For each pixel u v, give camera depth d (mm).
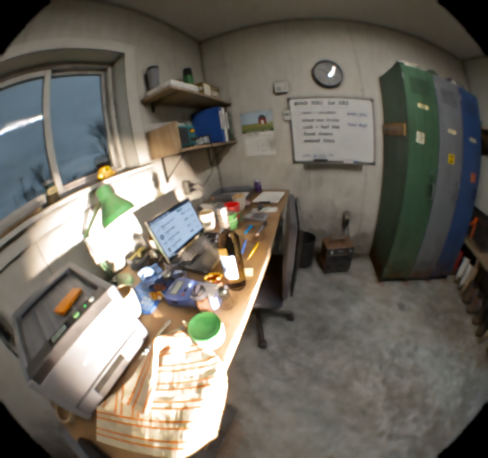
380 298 1198
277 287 979
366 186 1423
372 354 819
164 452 153
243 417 652
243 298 594
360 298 1265
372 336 936
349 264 1527
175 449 167
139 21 520
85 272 423
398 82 655
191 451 180
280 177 1671
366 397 581
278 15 803
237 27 997
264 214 1169
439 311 821
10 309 212
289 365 926
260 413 667
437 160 727
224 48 1176
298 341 1072
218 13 744
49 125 409
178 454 157
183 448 175
